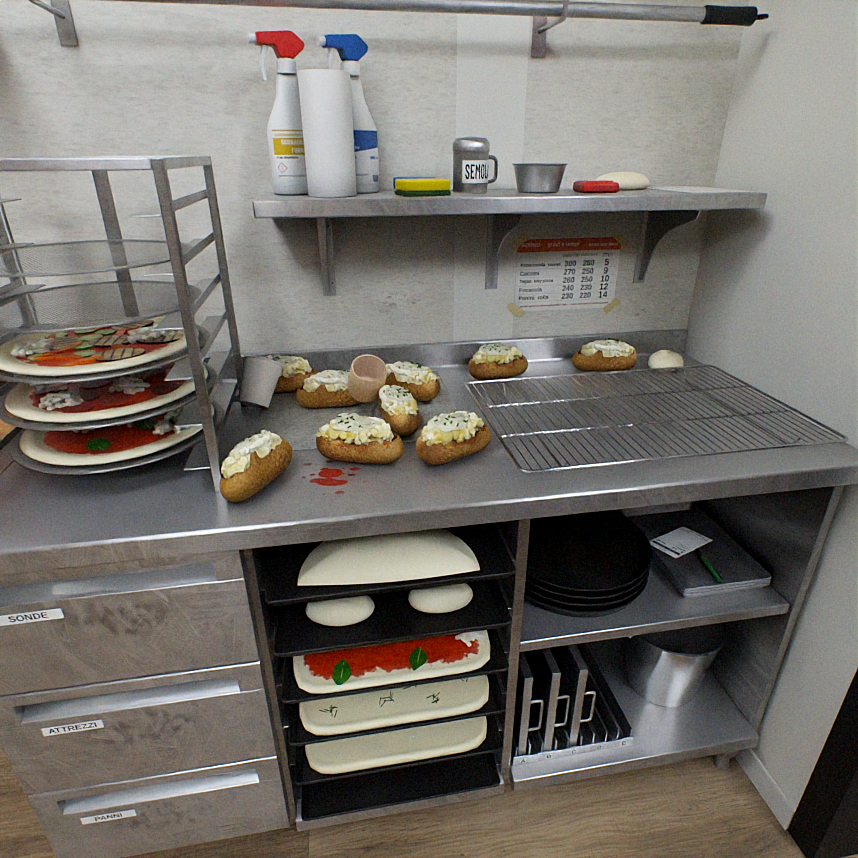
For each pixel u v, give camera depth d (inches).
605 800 53.60
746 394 49.39
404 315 54.31
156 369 39.85
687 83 50.03
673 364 53.70
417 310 54.32
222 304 50.99
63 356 34.05
